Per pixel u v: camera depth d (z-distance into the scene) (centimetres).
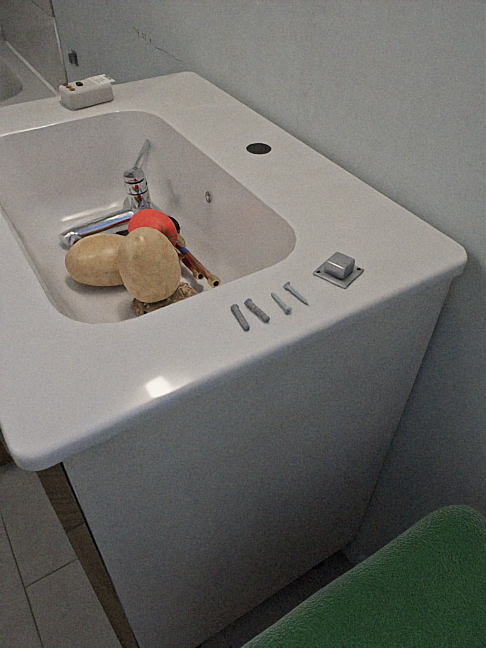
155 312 48.0
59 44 157.7
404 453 81.9
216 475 57.5
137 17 106.6
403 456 82.4
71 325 46.6
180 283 70.6
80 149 80.3
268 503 70.4
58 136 77.9
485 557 56.6
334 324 48.4
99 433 39.6
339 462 75.5
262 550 80.5
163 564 64.1
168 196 82.1
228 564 76.2
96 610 106.5
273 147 72.1
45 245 77.2
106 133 81.3
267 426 57.0
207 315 47.9
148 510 54.0
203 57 90.3
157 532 58.1
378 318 55.8
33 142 76.4
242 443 56.2
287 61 71.9
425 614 53.1
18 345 44.8
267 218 62.6
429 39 52.2
